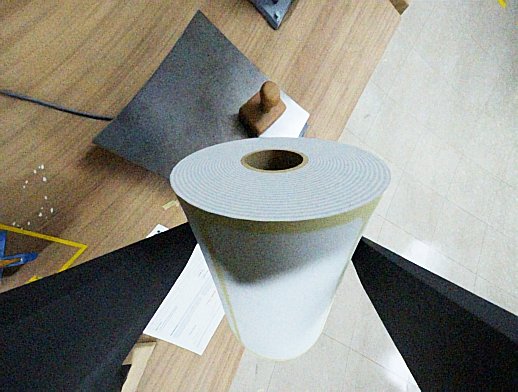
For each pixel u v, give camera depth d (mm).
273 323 65
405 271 50
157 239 56
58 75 285
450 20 2060
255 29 394
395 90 1802
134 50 317
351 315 1434
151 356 291
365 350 1442
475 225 1993
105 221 283
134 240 291
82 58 295
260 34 397
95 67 298
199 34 308
